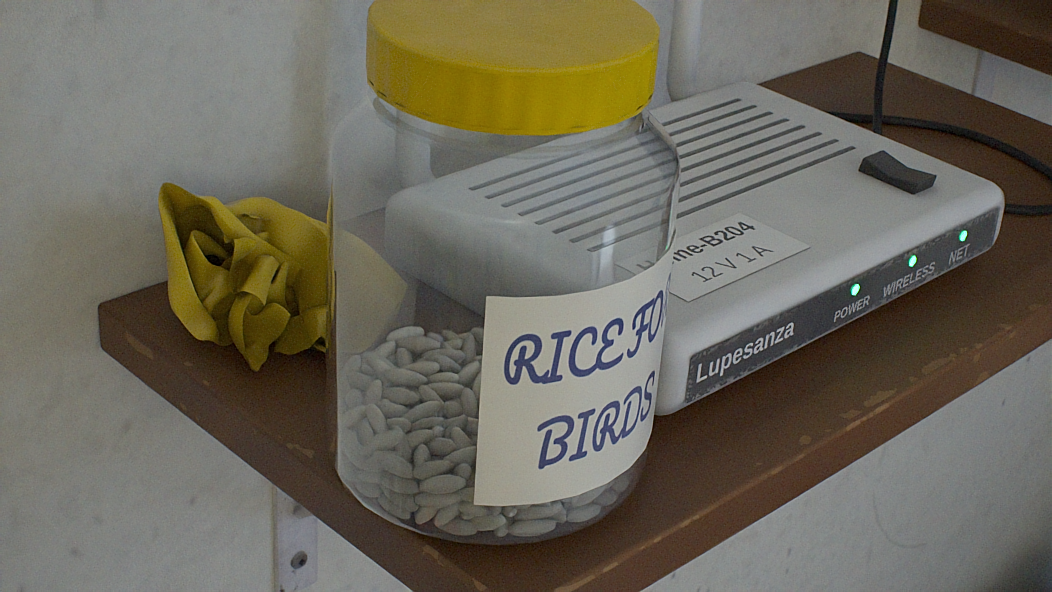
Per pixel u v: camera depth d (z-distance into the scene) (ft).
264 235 1.658
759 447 1.571
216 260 1.736
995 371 1.826
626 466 1.420
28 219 1.628
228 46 1.721
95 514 1.848
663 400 1.554
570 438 1.351
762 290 1.630
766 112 2.041
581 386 1.330
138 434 1.848
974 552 3.845
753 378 1.682
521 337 1.288
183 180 1.751
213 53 1.711
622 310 1.319
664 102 2.291
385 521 1.435
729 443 1.574
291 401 1.588
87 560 1.866
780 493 1.569
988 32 2.594
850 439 1.629
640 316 1.344
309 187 1.885
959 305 1.852
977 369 1.787
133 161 1.693
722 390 1.658
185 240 1.691
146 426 1.852
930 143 2.270
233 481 1.987
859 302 1.736
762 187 1.844
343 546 2.183
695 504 1.482
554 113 1.234
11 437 1.720
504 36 1.269
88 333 1.740
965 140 2.290
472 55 1.228
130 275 1.750
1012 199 2.123
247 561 2.061
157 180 1.726
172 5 1.649
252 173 1.816
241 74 1.749
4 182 1.590
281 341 1.650
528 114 1.229
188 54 1.689
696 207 1.784
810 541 3.176
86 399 1.774
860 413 1.636
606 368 1.338
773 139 1.969
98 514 1.851
